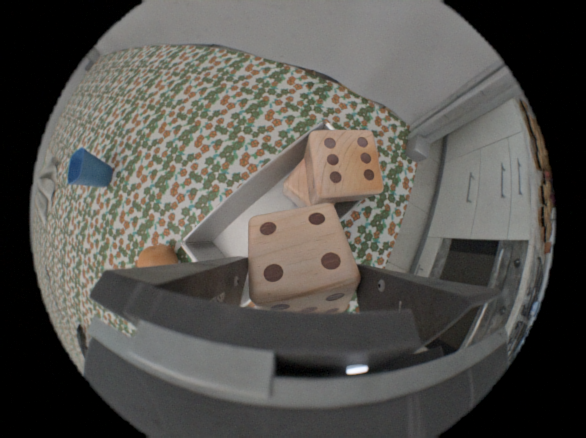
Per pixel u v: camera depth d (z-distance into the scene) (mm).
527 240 364
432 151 1263
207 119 308
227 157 308
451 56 148
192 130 305
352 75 298
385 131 336
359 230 320
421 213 1221
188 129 304
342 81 327
